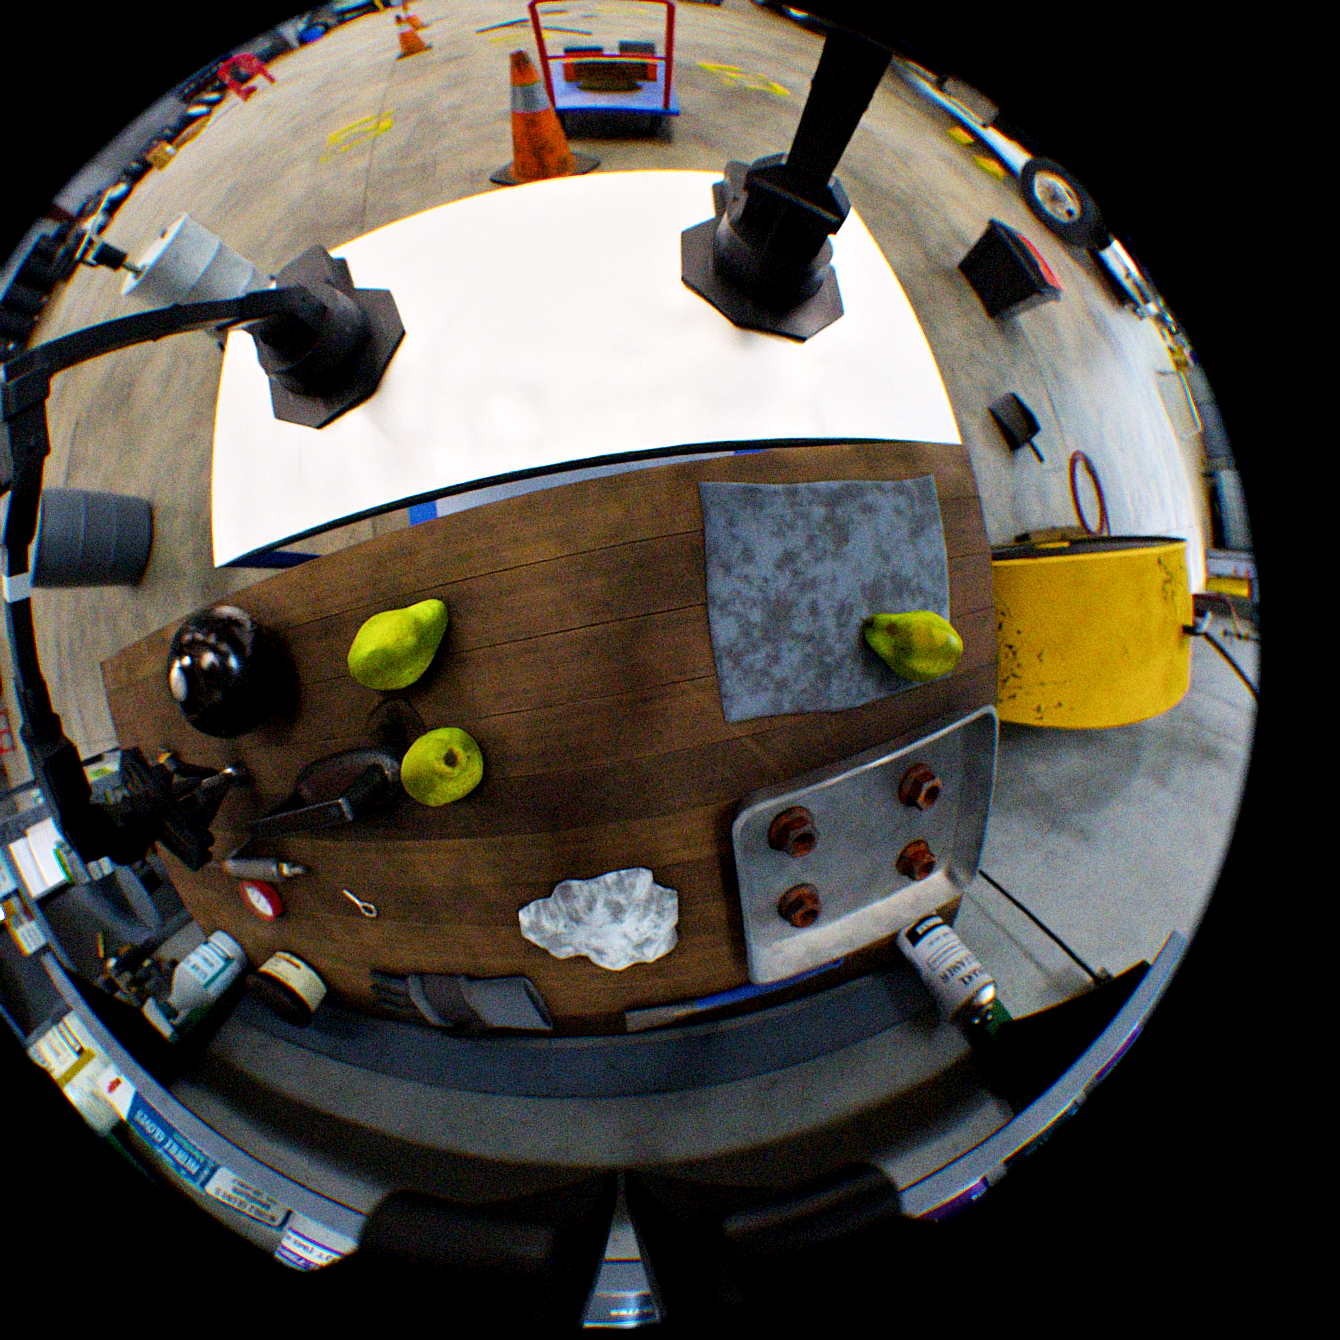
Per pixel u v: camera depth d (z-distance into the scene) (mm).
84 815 154
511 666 357
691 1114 278
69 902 495
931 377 341
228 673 281
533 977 400
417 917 402
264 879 388
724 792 355
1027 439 943
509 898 387
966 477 296
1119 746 419
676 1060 363
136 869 222
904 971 358
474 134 1001
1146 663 225
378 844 393
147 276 461
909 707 331
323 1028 427
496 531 345
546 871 379
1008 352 924
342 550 359
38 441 78
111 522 1081
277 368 328
